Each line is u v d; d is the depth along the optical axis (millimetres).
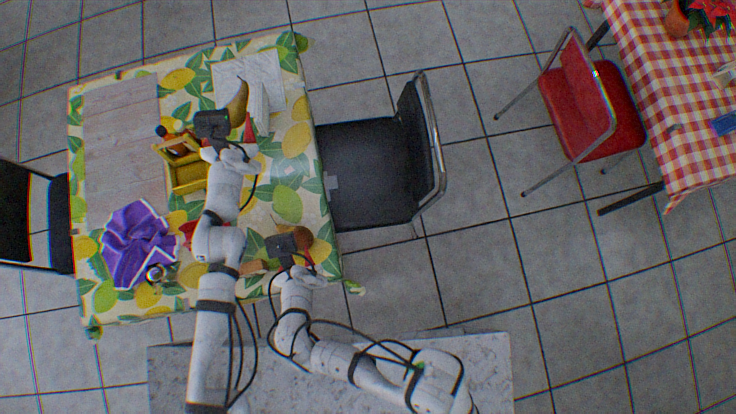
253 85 1396
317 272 1066
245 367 1370
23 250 1362
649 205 2104
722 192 2125
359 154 1660
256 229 1303
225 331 801
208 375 1362
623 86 1743
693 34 1479
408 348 819
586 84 1419
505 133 2172
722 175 1357
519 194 2108
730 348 1944
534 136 2171
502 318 1986
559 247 2056
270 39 1435
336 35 2276
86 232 1294
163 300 1255
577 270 2033
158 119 1370
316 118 2177
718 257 2048
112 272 1253
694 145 1378
